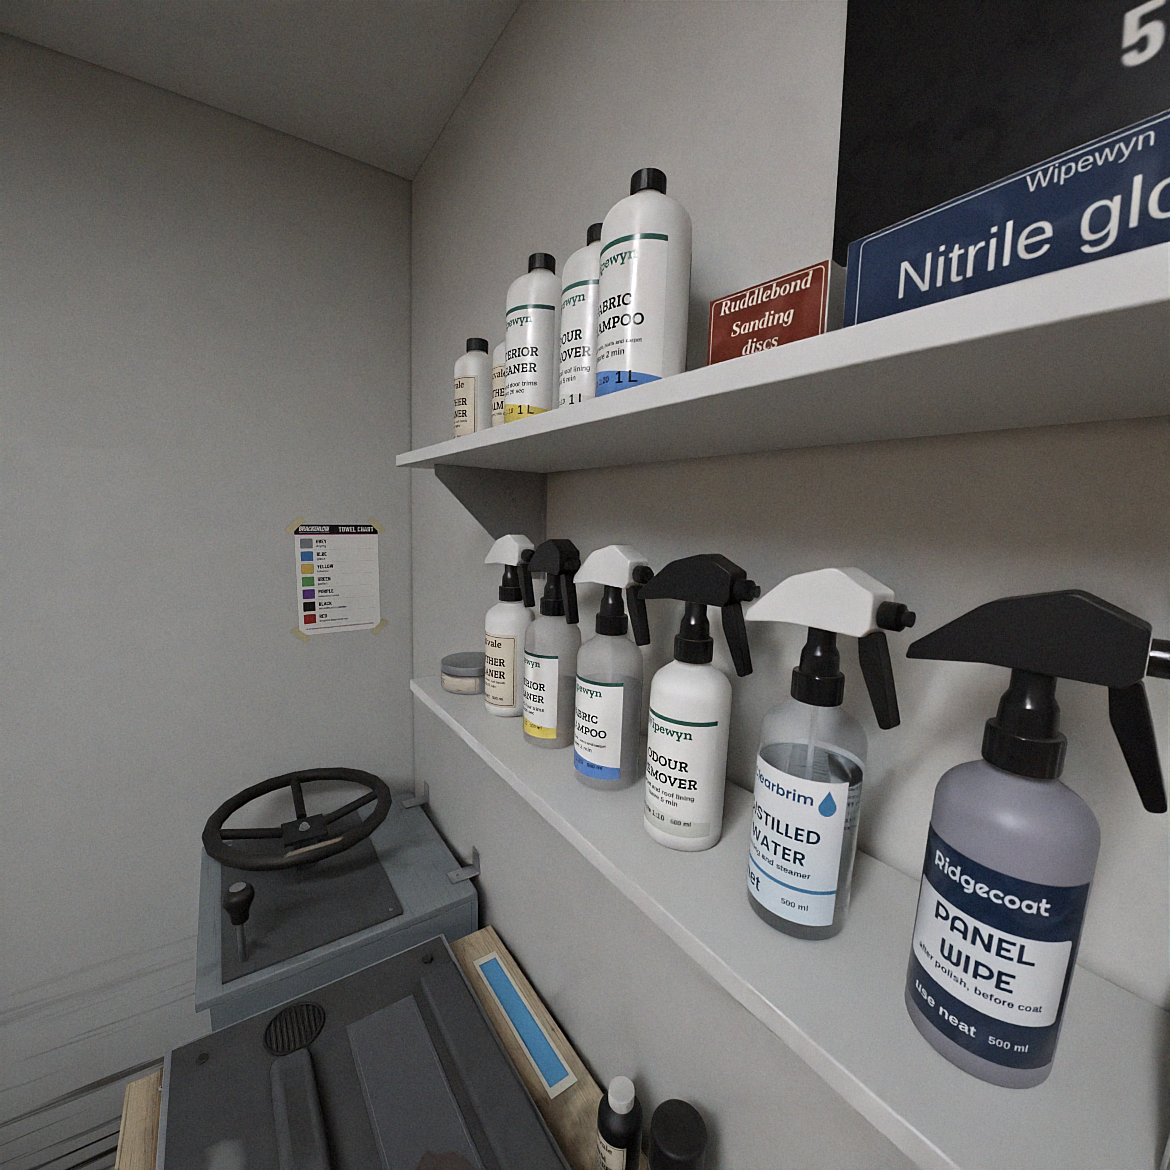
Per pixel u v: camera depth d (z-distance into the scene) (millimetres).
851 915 375
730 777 573
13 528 1019
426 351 1330
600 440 483
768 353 263
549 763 600
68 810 1120
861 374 242
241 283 1192
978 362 216
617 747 532
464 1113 693
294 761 1386
